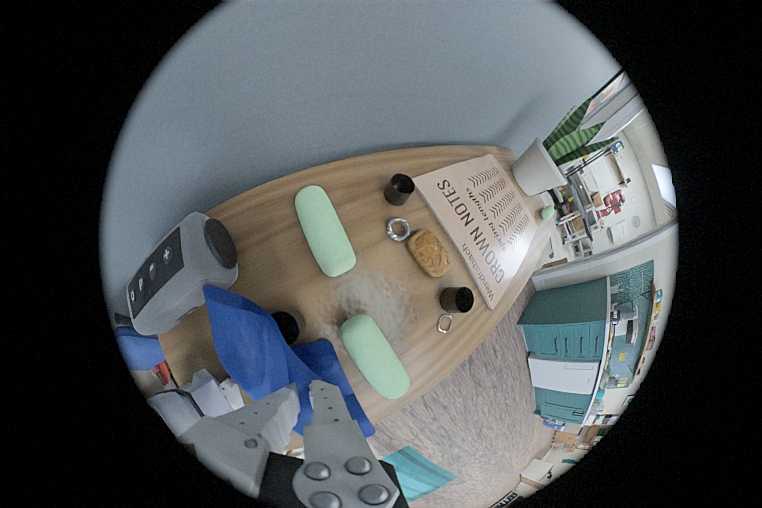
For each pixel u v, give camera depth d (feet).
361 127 0.599
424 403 2.520
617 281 1.596
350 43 0.240
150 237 0.224
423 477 1.451
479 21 0.176
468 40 0.273
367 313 0.496
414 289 0.568
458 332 0.567
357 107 0.490
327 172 0.601
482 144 1.222
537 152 0.827
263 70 0.198
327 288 0.485
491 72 0.442
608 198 3.652
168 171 0.185
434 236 0.611
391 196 0.598
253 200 0.480
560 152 0.704
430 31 0.241
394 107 0.559
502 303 0.677
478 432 2.409
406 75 0.416
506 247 0.771
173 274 0.165
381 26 0.207
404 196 0.580
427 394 2.612
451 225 0.683
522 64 0.362
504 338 3.589
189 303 0.221
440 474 1.535
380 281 0.542
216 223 0.308
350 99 0.443
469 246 0.682
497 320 0.640
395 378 0.358
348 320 0.429
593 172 5.152
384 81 0.417
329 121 0.495
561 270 3.532
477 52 0.329
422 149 0.810
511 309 3.947
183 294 0.187
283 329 0.393
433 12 0.165
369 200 0.619
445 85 0.505
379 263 0.559
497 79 0.490
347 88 0.394
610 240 5.001
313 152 0.600
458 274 0.642
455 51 0.329
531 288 4.538
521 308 4.107
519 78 0.472
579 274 2.940
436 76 0.447
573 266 3.125
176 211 0.310
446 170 0.788
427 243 0.585
